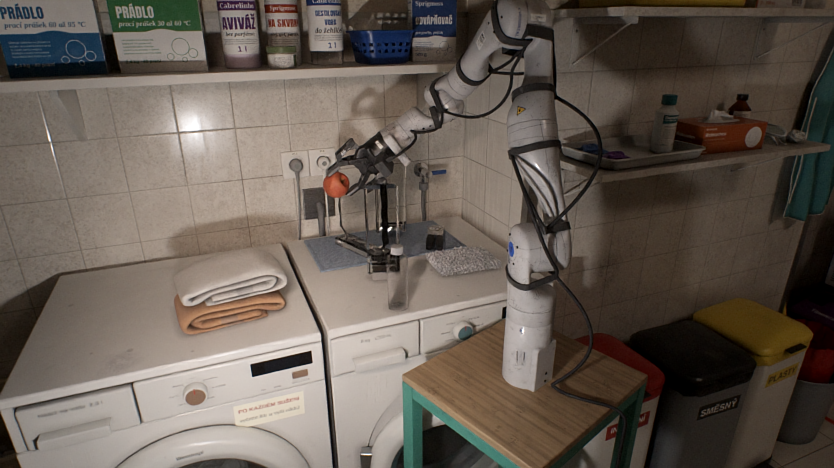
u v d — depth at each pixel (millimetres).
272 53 1258
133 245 1473
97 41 1152
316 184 1613
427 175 1664
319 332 1126
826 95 1706
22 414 943
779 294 2085
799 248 2022
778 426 1777
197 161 1459
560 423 928
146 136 1388
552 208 934
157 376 1024
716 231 1796
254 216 1575
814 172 1853
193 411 1078
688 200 1687
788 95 1693
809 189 1828
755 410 1658
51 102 1282
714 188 1715
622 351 1544
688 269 1811
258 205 1568
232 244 1580
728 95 1590
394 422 1219
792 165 1782
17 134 1279
